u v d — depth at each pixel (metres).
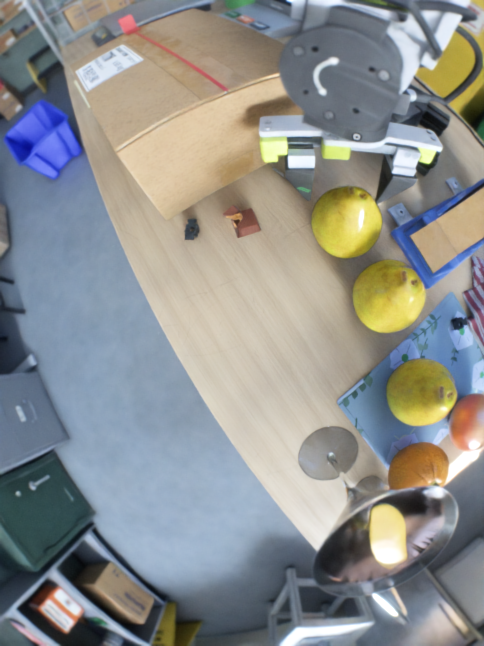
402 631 0.505
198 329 0.303
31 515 0.666
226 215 0.306
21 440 0.782
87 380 1.140
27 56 0.942
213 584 1.019
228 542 1.059
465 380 0.294
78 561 0.909
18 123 0.970
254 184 0.320
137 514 1.070
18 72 1.042
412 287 0.208
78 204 1.232
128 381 1.141
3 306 0.989
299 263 0.310
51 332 1.162
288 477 0.286
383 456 0.286
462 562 0.901
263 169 0.323
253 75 0.175
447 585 0.796
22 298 1.181
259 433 0.292
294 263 0.310
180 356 0.300
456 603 0.624
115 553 1.032
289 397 0.296
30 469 0.847
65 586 0.546
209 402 0.295
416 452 0.241
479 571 0.722
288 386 0.297
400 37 0.065
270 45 0.182
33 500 0.739
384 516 0.119
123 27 0.183
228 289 0.307
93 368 1.146
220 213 0.316
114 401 1.131
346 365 0.299
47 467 0.967
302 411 0.294
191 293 0.307
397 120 0.277
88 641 0.393
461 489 1.070
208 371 0.299
